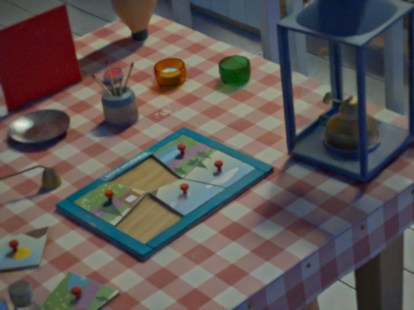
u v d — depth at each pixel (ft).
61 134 5.964
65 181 5.552
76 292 4.668
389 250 5.670
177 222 5.080
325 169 5.375
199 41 6.747
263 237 4.959
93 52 6.785
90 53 6.778
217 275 4.763
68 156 5.758
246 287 4.670
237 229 5.034
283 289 4.765
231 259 4.848
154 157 5.620
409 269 8.397
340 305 8.133
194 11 12.883
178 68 6.315
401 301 5.971
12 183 5.594
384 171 5.301
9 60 6.101
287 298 4.800
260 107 5.967
